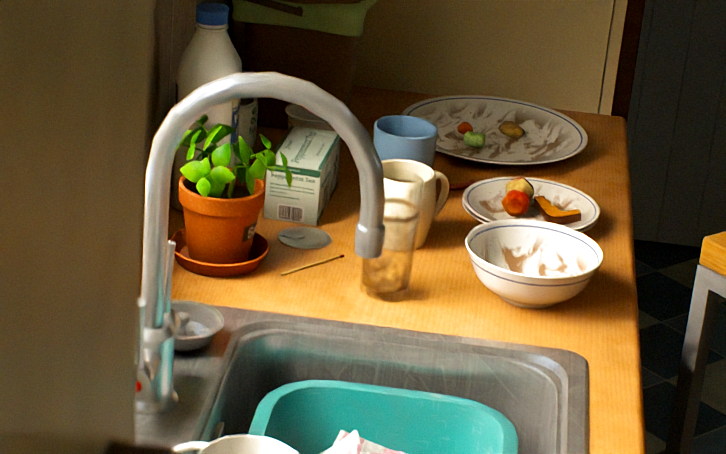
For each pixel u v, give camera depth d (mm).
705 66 4363
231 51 2192
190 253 2113
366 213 1697
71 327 568
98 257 595
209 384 1856
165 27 2255
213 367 1889
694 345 2173
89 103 555
